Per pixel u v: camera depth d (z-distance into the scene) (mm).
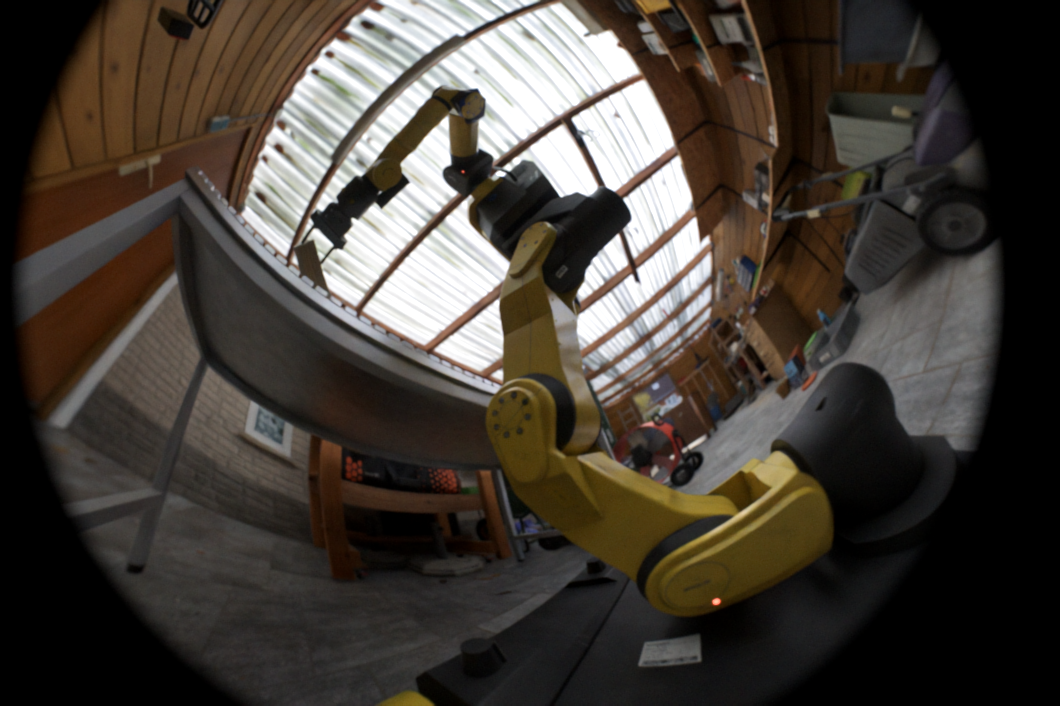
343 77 888
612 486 187
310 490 569
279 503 346
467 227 1941
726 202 1690
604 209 470
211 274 157
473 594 247
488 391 508
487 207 681
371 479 740
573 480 197
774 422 480
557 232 489
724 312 3229
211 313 191
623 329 3108
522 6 708
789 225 790
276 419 828
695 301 3532
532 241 488
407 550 709
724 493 119
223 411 391
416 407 506
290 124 918
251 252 188
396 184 482
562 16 857
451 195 1766
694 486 708
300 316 244
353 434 606
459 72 1163
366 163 1400
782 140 350
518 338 424
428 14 704
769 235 802
